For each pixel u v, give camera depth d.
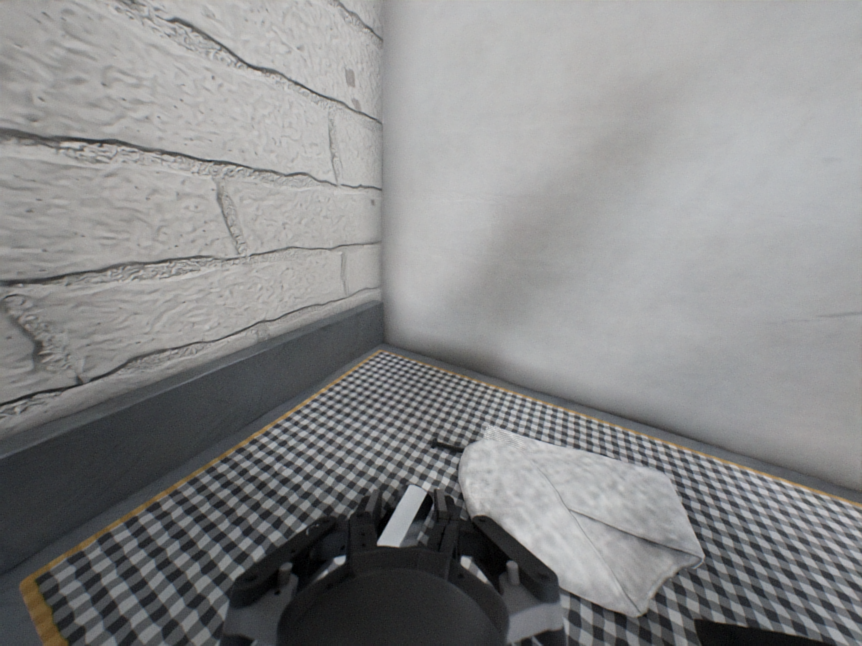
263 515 0.190
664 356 0.281
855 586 0.174
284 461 0.230
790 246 0.206
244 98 0.186
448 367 0.388
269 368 0.263
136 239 0.165
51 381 0.156
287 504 0.198
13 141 0.120
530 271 0.303
